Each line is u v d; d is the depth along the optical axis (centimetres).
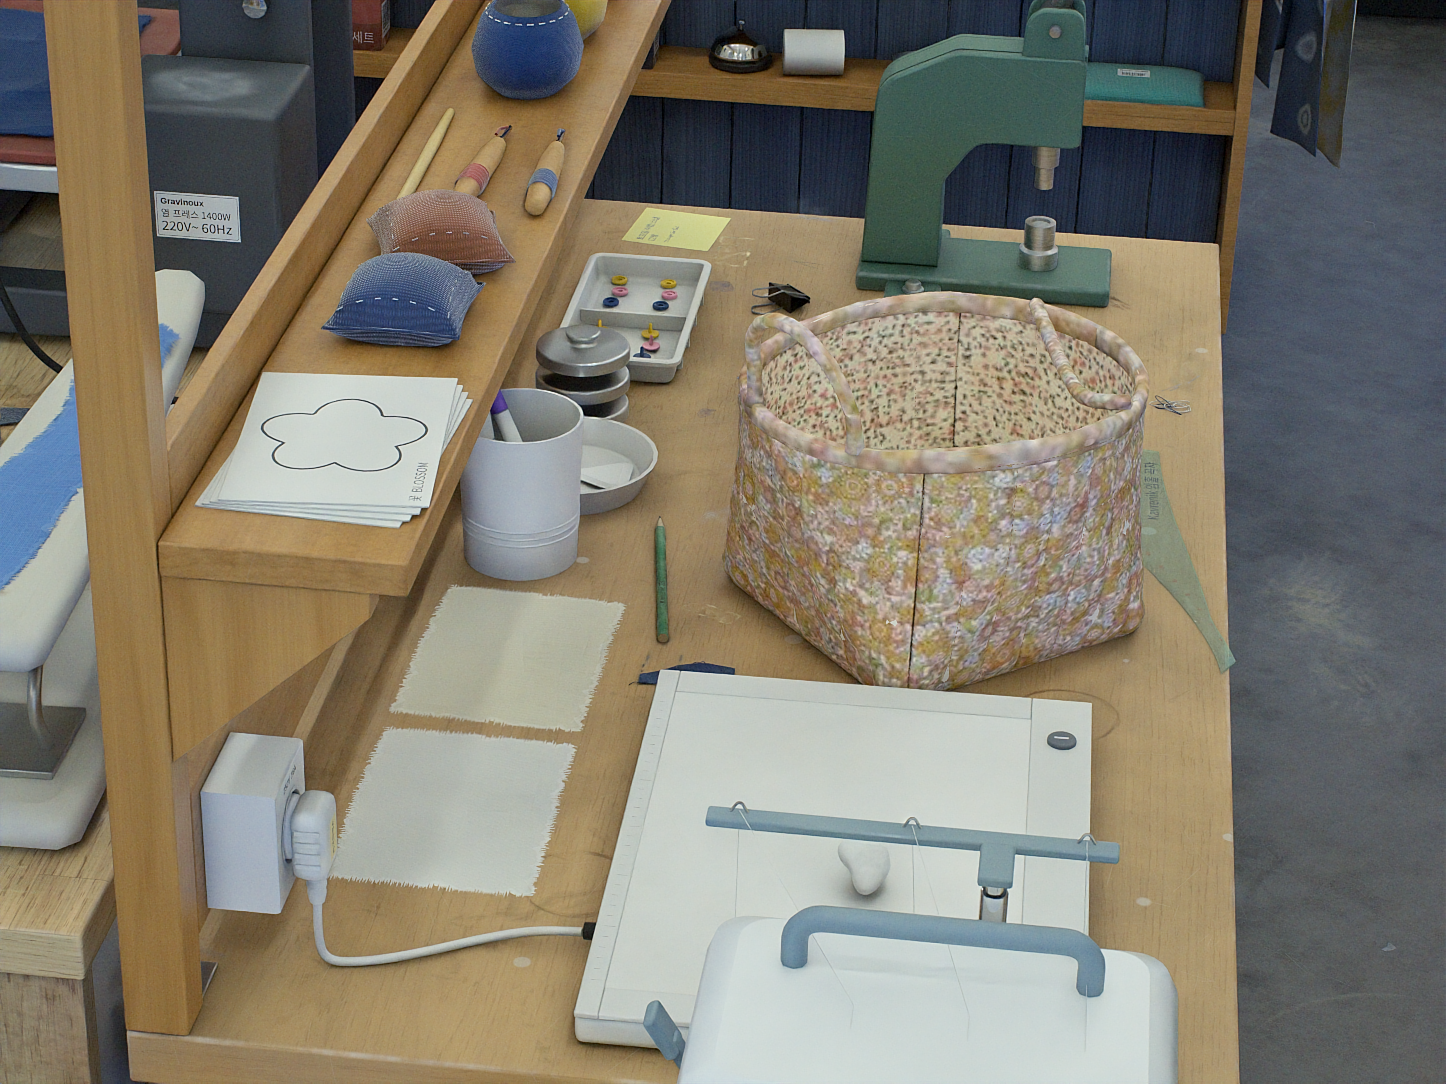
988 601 197.8
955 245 262.2
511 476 209.6
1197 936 179.3
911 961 140.2
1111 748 196.7
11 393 223.5
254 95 220.2
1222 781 193.7
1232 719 353.9
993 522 194.8
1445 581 383.3
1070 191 435.7
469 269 183.2
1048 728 194.0
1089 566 201.1
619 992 169.3
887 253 258.0
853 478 195.0
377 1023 170.4
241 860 168.6
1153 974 140.0
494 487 210.4
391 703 199.4
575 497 213.4
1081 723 194.6
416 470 161.0
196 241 222.5
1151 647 207.8
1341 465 410.1
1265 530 393.8
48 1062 172.2
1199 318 254.3
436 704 199.3
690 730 193.0
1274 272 464.9
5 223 245.0
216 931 177.5
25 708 180.9
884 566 196.5
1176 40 423.7
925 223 256.3
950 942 137.9
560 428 215.9
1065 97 249.8
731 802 186.0
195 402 160.4
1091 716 195.5
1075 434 194.4
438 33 212.3
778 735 192.7
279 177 219.7
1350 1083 296.9
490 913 179.6
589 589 212.9
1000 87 250.1
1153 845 187.3
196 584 156.0
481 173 194.4
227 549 154.4
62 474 184.6
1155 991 139.0
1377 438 417.3
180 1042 169.1
